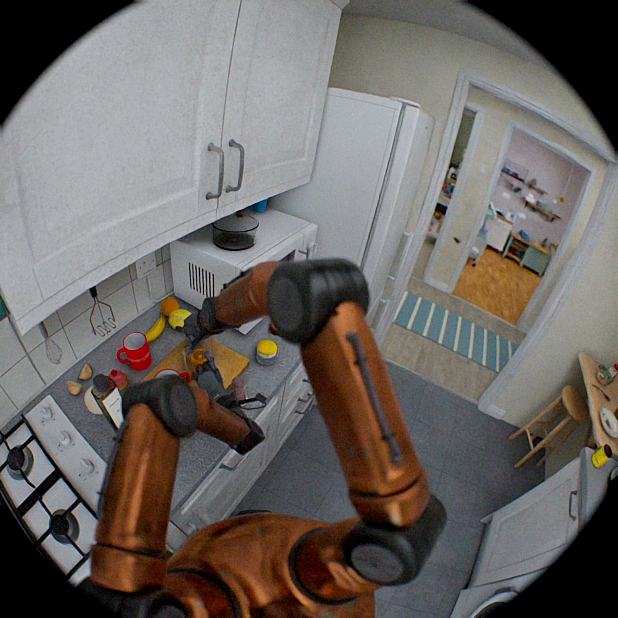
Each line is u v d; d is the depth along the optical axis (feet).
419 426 6.362
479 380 7.662
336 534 1.192
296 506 4.744
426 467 5.569
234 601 0.991
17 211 1.006
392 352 8.071
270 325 3.666
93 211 1.486
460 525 4.516
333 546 1.108
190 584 0.900
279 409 3.802
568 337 4.800
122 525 0.780
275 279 1.171
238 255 3.186
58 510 1.583
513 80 3.127
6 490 1.465
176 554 1.205
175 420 1.279
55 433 2.115
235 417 2.018
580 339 4.637
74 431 2.205
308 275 1.044
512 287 12.530
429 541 0.884
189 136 1.876
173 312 3.369
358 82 4.530
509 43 2.460
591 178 5.849
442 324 9.341
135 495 0.901
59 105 0.921
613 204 3.107
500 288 12.148
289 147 3.064
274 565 1.203
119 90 1.186
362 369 1.001
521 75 2.983
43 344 2.324
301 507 4.740
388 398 1.030
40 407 2.250
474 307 10.483
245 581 1.114
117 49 0.987
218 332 2.151
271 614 0.740
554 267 8.087
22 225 1.072
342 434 1.044
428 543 0.876
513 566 2.612
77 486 1.828
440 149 4.522
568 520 2.220
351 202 3.803
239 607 0.967
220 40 1.519
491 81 3.332
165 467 1.118
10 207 0.955
